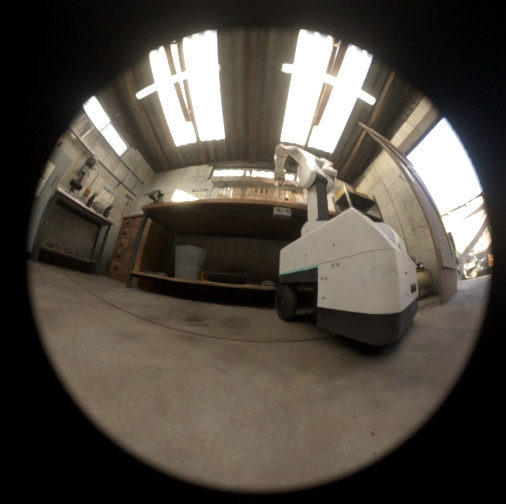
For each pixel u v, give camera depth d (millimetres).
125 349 125
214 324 425
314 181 683
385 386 72
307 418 69
